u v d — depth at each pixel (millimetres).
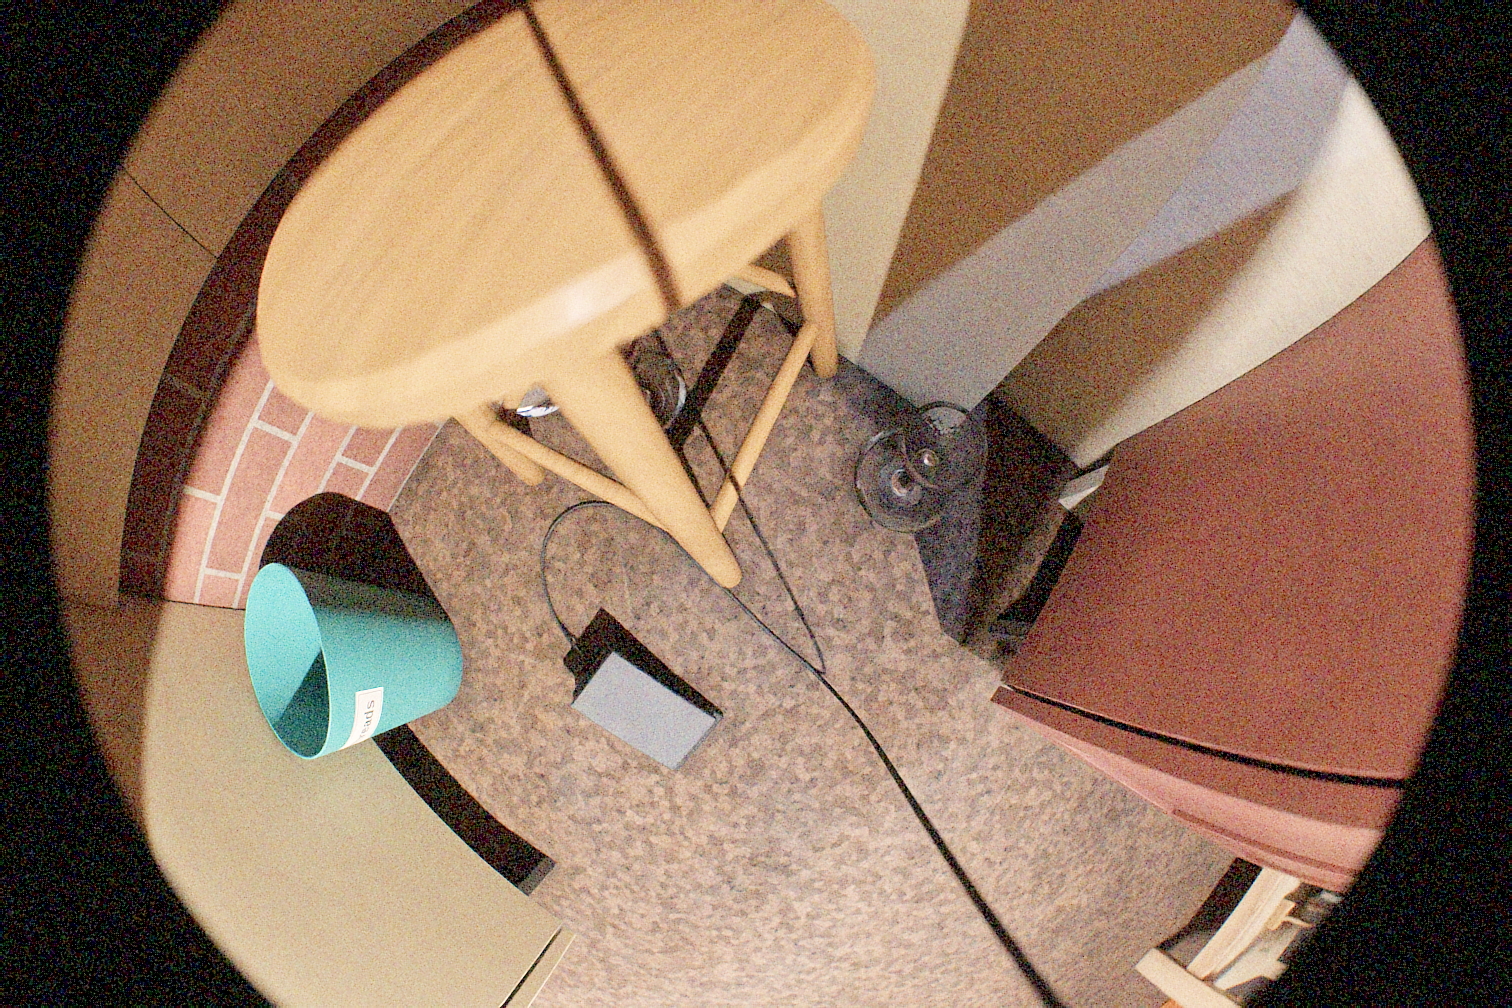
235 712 208
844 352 581
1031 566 530
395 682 364
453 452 577
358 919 150
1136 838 421
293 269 112
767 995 392
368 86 190
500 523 554
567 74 124
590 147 111
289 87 108
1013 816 456
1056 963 364
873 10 171
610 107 116
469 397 111
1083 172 187
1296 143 71
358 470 469
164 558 177
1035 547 534
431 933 204
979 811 462
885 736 492
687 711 472
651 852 461
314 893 133
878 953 410
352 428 429
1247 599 162
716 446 569
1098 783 456
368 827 269
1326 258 104
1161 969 241
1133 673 234
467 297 100
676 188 105
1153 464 354
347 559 512
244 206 143
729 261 118
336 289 106
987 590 526
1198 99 90
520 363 106
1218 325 241
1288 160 87
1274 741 89
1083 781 459
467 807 467
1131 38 91
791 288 416
